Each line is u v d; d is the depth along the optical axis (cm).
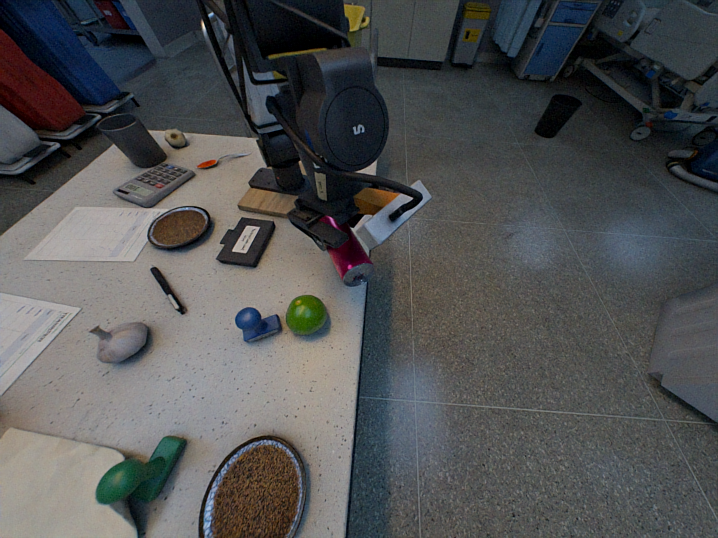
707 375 85.5
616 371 105.4
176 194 53.5
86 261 42.8
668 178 191.0
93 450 28.1
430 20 261.6
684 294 117.7
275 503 25.2
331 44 18.4
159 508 25.9
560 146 211.8
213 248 45.6
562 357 107.8
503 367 104.3
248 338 34.7
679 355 99.1
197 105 225.7
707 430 94.2
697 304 108.4
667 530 77.9
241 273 42.8
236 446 29.1
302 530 25.4
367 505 78.2
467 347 108.5
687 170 195.8
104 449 28.2
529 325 115.8
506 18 263.7
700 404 90.2
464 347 108.5
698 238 154.2
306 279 42.7
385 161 187.5
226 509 24.9
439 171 183.1
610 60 287.4
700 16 168.2
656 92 214.4
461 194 168.9
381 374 100.6
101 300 38.8
